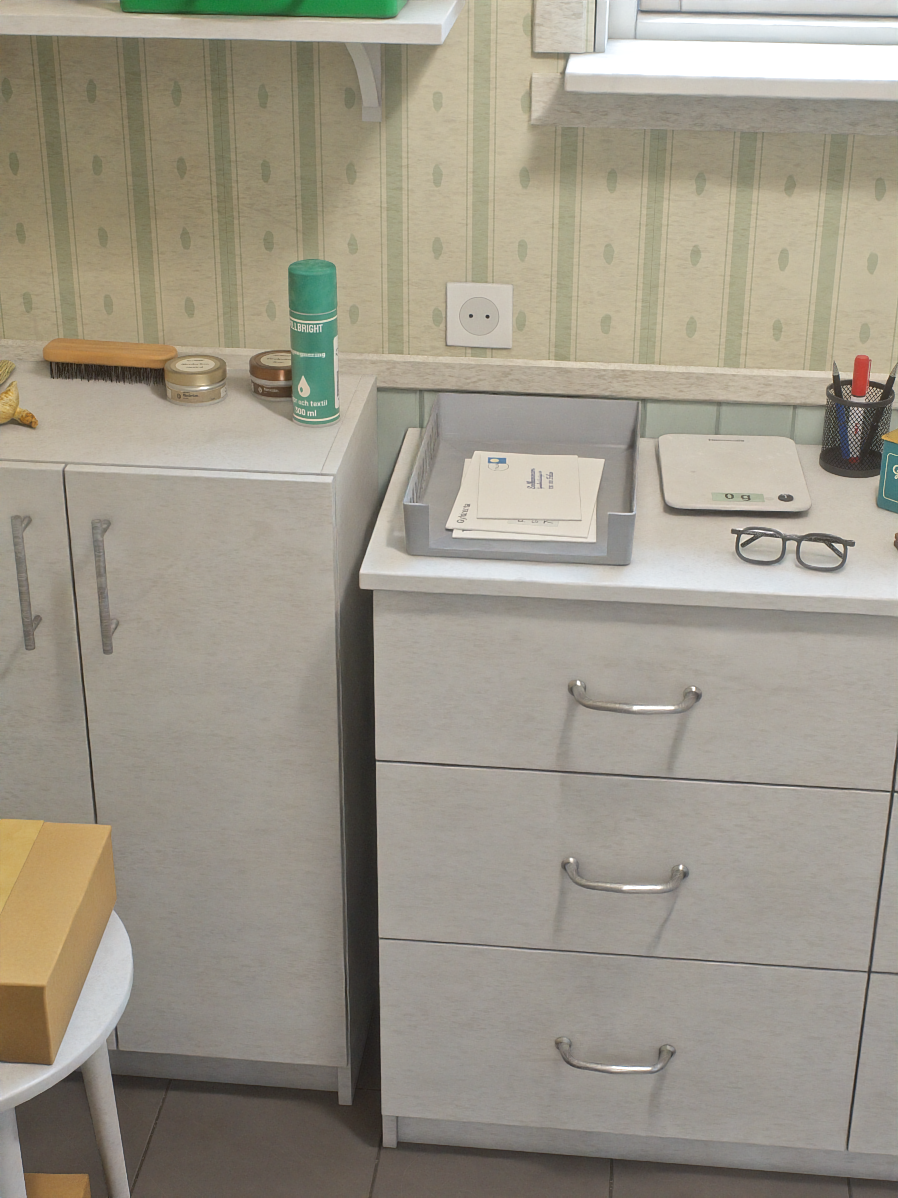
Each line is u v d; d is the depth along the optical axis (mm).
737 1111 2365
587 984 2303
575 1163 2457
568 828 2205
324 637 2211
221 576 2190
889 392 2277
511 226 2332
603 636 2088
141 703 2279
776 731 2118
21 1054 1873
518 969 2304
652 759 2151
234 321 2427
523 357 2406
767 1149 2429
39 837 2056
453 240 2348
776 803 2160
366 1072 2612
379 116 2281
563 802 2190
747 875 2207
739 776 2149
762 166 2266
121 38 2282
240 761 2301
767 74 2117
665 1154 2451
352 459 2256
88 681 2273
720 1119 2374
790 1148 2424
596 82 2127
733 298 2342
